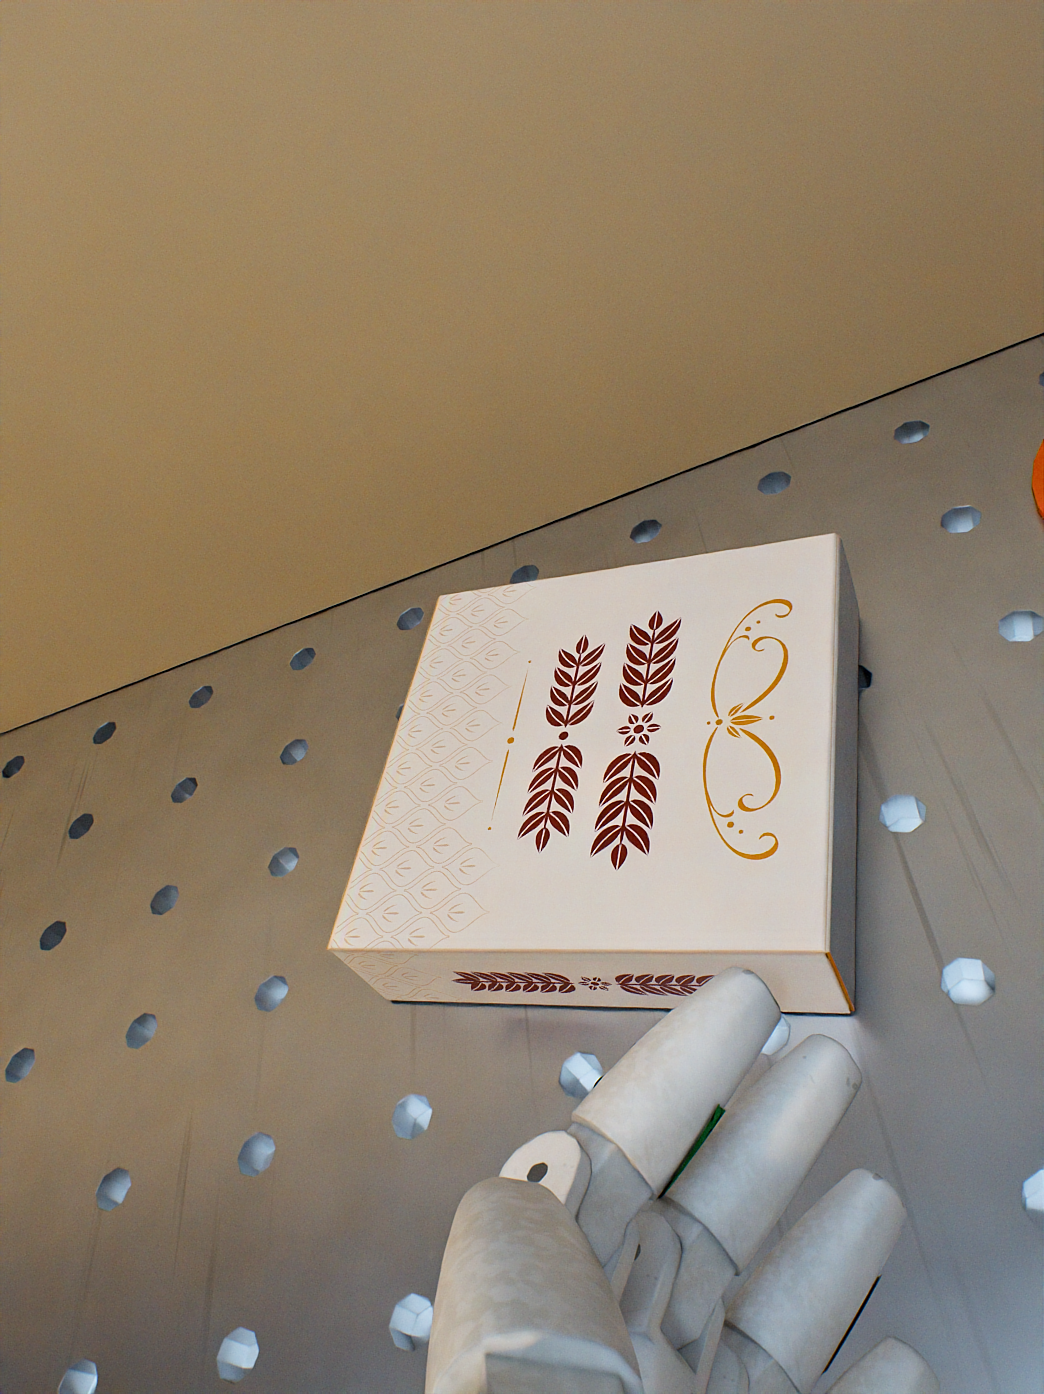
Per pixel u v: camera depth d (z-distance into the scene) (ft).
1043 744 0.970
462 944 0.944
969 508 1.182
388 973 1.023
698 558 1.126
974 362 1.318
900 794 0.997
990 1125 0.799
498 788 1.039
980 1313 0.731
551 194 1.140
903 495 1.229
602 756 1.011
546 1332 0.218
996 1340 0.719
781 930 0.832
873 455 1.289
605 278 1.212
